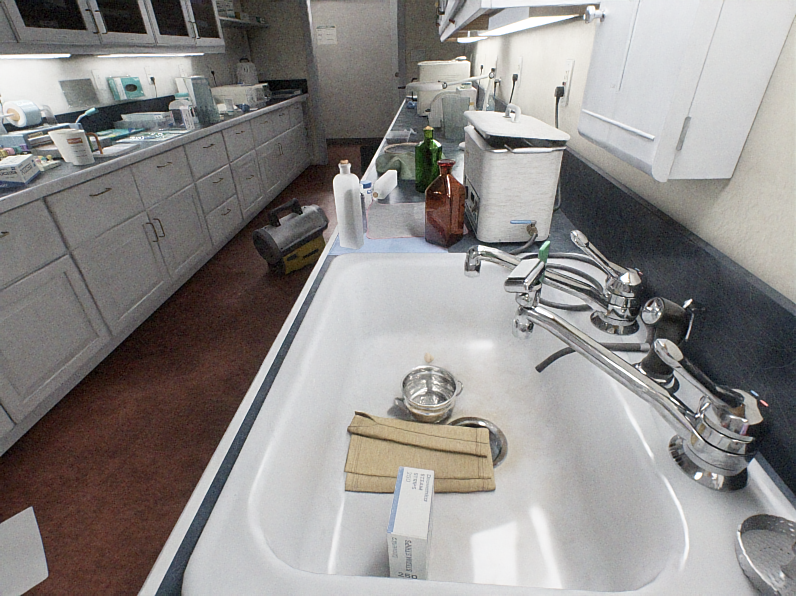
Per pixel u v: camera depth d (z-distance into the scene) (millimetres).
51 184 1600
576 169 1020
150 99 3057
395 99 6006
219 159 2915
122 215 1998
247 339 2100
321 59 5924
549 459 649
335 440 672
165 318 2296
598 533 508
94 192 1830
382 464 651
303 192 4327
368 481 626
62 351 1677
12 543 1238
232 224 3117
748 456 380
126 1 2550
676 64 469
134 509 1322
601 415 531
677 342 484
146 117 2707
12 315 1474
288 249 2622
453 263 856
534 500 600
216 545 369
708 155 510
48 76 2259
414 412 709
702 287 547
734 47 450
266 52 4773
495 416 743
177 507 1323
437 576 518
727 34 445
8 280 1459
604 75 663
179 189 2486
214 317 2289
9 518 1309
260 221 3604
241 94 3823
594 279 745
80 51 2125
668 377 509
